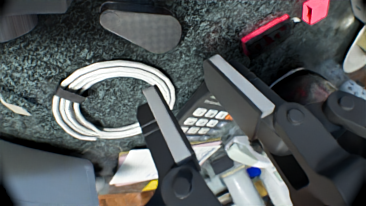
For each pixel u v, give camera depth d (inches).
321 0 6.65
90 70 5.80
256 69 9.48
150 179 16.27
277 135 2.19
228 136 15.44
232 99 2.83
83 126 7.90
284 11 7.08
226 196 29.26
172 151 2.16
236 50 7.91
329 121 2.15
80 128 7.77
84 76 5.91
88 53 5.72
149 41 5.38
